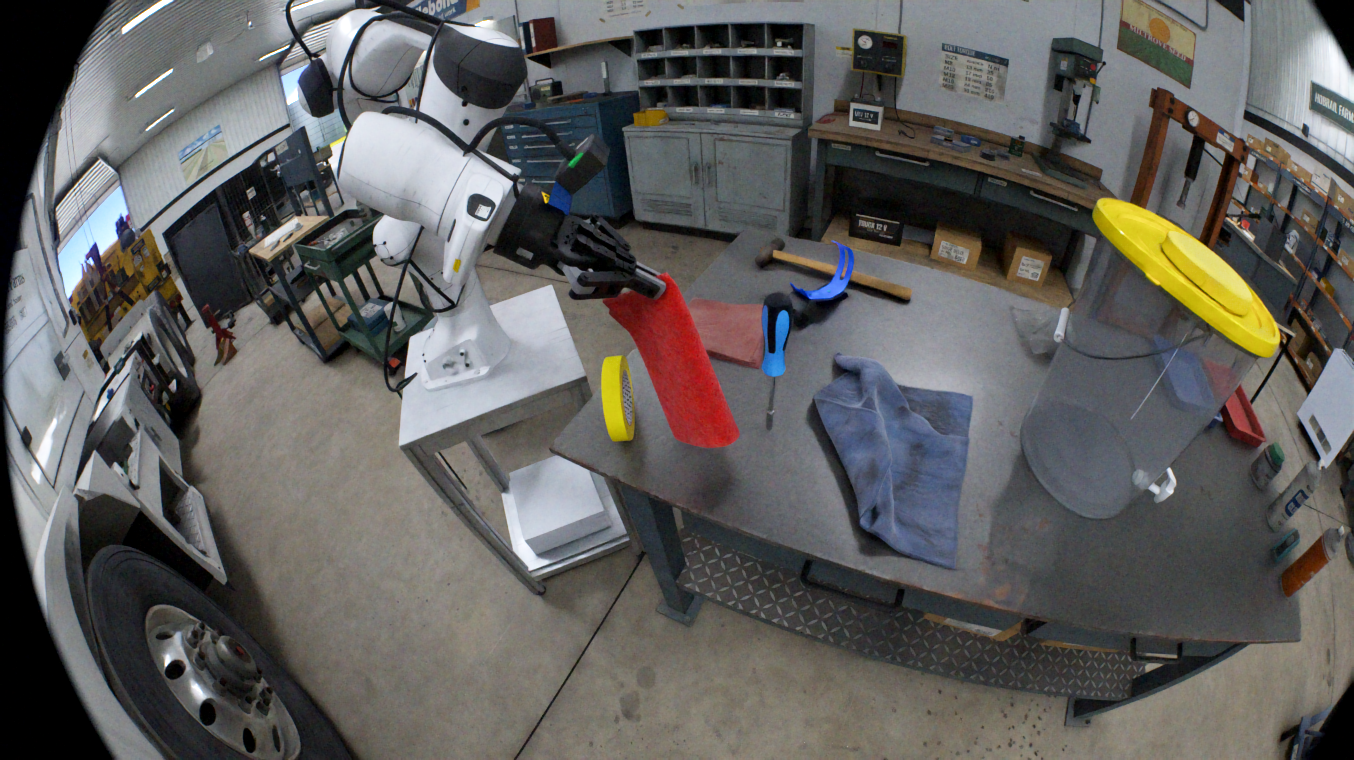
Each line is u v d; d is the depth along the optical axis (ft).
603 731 3.137
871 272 3.189
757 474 1.950
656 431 2.156
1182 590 1.130
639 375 2.454
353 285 10.045
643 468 1.998
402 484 5.182
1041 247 6.649
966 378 2.322
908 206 8.744
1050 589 1.372
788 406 2.239
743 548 2.242
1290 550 0.773
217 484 4.807
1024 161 5.987
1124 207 1.345
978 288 3.029
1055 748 2.360
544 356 2.889
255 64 20.805
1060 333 1.544
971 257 7.137
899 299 2.917
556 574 4.356
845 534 1.704
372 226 5.348
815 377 2.384
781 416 2.193
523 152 9.868
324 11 20.200
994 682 2.430
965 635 2.776
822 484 1.891
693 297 3.001
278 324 9.073
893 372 2.386
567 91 10.185
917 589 1.507
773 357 1.778
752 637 3.833
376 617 3.732
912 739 2.877
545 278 9.015
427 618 3.834
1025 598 1.372
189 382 6.160
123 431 1.901
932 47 6.238
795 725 3.149
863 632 2.938
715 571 3.417
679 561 3.317
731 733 3.133
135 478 1.595
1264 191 6.439
